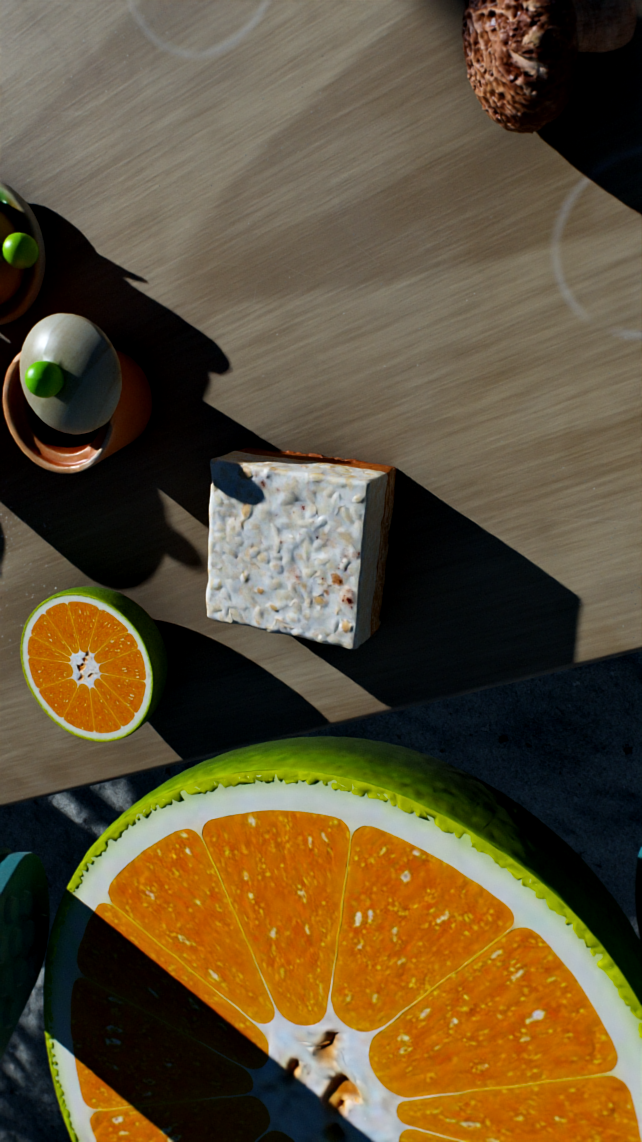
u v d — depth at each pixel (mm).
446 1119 97
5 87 420
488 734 1190
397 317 380
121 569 462
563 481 371
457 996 95
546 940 91
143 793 1429
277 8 367
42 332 380
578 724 1142
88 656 437
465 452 383
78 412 382
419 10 348
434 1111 98
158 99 394
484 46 306
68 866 1528
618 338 350
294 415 407
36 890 115
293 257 390
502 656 399
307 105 372
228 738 463
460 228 362
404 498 398
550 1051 92
